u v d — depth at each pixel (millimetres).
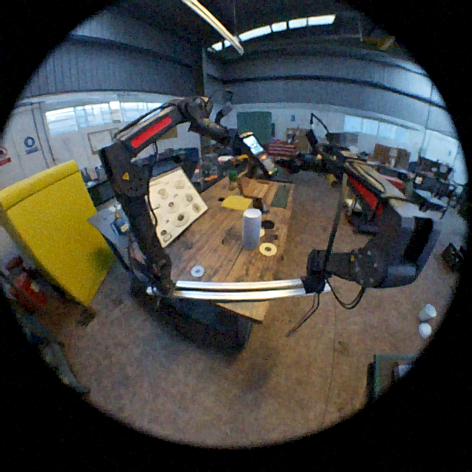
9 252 826
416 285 847
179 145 4020
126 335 826
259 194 1042
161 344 814
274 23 2108
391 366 352
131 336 828
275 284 447
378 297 923
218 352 792
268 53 3896
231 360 740
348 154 263
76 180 1028
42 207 673
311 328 871
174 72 3108
